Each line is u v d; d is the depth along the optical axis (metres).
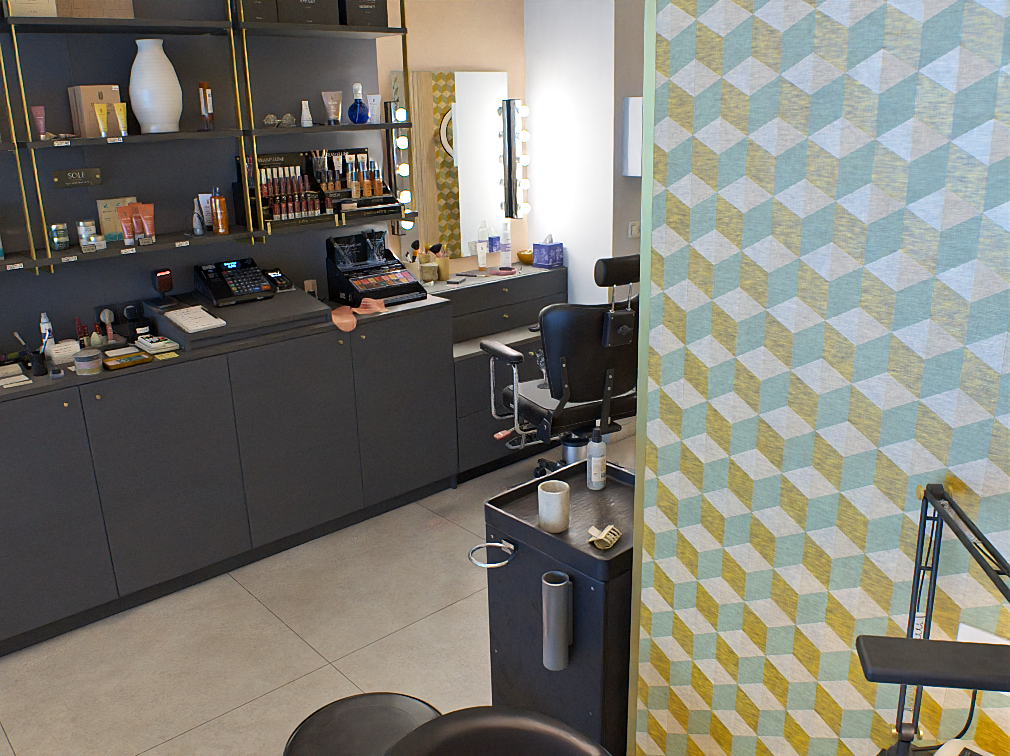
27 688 2.603
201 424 3.029
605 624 1.720
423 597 3.083
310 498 3.410
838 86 1.141
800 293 1.256
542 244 4.311
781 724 1.461
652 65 1.360
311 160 3.572
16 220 2.885
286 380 3.224
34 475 2.676
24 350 2.926
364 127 3.415
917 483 1.183
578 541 1.811
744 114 1.259
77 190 2.999
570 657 1.818
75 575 2.832
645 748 1.746
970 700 1.189
